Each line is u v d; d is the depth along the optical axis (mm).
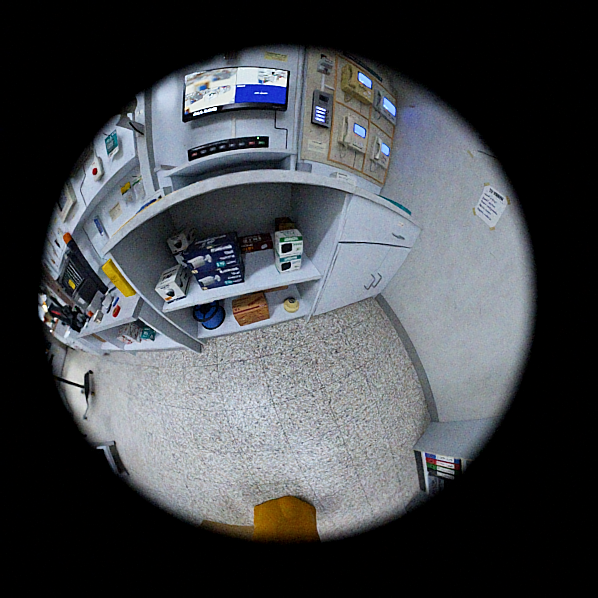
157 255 322
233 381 550
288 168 283
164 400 323
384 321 841
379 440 239
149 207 93
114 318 145
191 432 250
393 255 506
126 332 300
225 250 324
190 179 260
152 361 469
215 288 426
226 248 320
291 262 459
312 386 563
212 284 408
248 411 444
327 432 365
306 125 198
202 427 304
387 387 495
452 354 225
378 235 370
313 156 361
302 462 226
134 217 80
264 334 762
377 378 553
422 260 473
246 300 628
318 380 585
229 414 412
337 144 292
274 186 499
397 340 719
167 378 440
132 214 197
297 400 509
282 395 526
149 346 424
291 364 648
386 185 495
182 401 377
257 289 444
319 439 337
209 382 516
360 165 399
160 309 327
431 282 433
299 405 489
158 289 292
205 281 386
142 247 220
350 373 601
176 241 378
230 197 472
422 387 392
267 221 660
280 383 571
